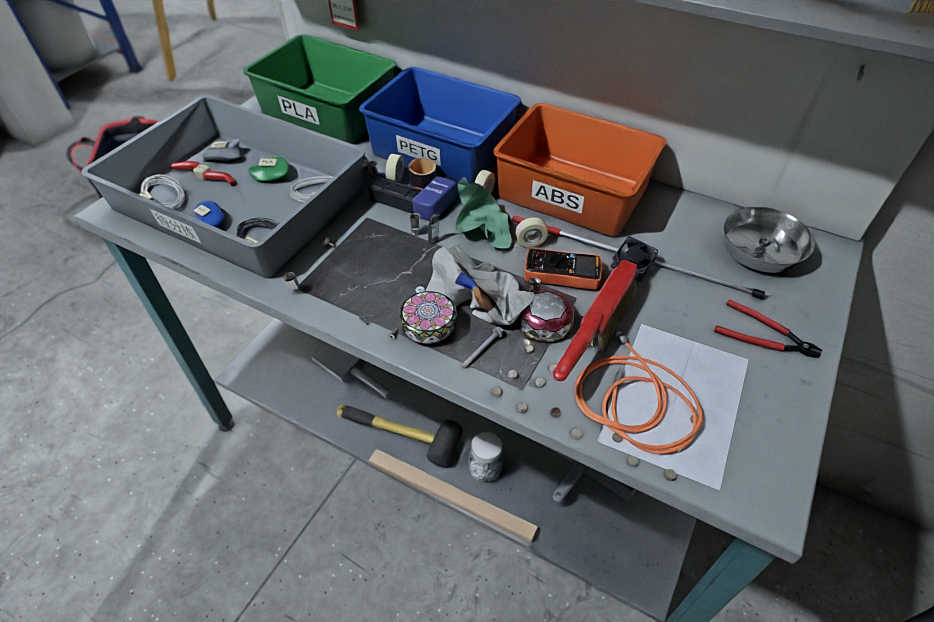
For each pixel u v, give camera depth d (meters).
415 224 1.122
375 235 1.144
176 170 1.268
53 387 1.884
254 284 1.064
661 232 1.153
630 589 1.293
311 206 1.088
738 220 1.141
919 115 0.956
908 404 1.372
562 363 0.862
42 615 1.469
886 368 1.337
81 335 2.015
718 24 1.005
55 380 1.900
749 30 0.989
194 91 3.000
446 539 1.580
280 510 1.631
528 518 1.391
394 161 1.208
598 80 1.168
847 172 1.062
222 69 3.139
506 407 0.903
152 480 1.687
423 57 1.328
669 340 0.984
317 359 1.671
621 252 1.083
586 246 1.128
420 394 1.606
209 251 1.102
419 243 1.130
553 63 1.189
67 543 1.577
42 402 1.849
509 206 1.202
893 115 0.973
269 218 1.172
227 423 1.763
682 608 1.115
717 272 1.085
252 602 1.483
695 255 1.113
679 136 1.164
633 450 0.857
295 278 1.021
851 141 1.026
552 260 1.063
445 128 1.372
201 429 1.789
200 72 3.118
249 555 1.555
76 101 2.932
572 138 1.250
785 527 0.789
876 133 1.001
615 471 0.845
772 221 1.141
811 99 1.013
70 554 1.559
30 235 2.325
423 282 1.066
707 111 1.107
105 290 2.145
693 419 0.882
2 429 1.790
